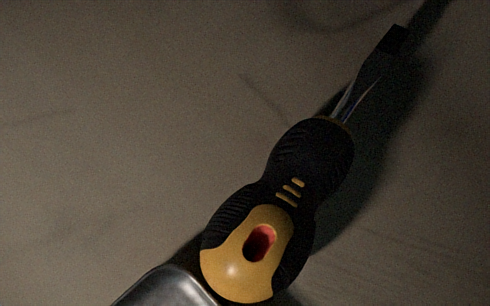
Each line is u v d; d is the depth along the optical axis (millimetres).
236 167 157
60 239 158
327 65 157
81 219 158
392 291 153
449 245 153
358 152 156
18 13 162
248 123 157
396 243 154
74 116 160
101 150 159
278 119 157
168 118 158
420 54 157
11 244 158
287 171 132
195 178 157
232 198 134
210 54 159
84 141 159
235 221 127
